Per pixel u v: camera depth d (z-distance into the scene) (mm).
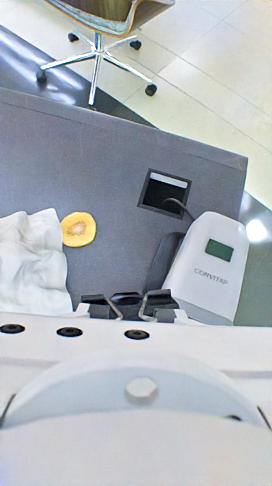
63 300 438
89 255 496
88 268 489
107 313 164
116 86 1894
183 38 2089
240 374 95
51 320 122
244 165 574
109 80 1905
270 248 1632
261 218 1684
